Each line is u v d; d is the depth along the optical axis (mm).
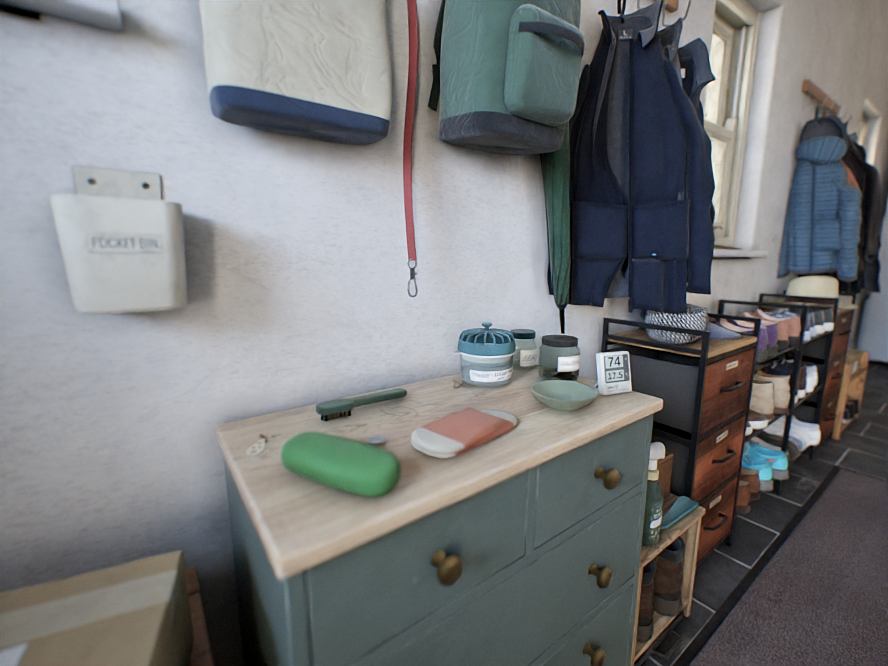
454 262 901
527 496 572
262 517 414
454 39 725
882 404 2626
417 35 701
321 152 699
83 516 575
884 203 3695
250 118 572
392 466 447
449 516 487
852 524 1447
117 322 568
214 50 512
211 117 600
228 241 635
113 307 493
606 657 789
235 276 647
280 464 518
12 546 535
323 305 739
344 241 745
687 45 1187
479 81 693
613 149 1088
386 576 443
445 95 766
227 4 503
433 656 504
